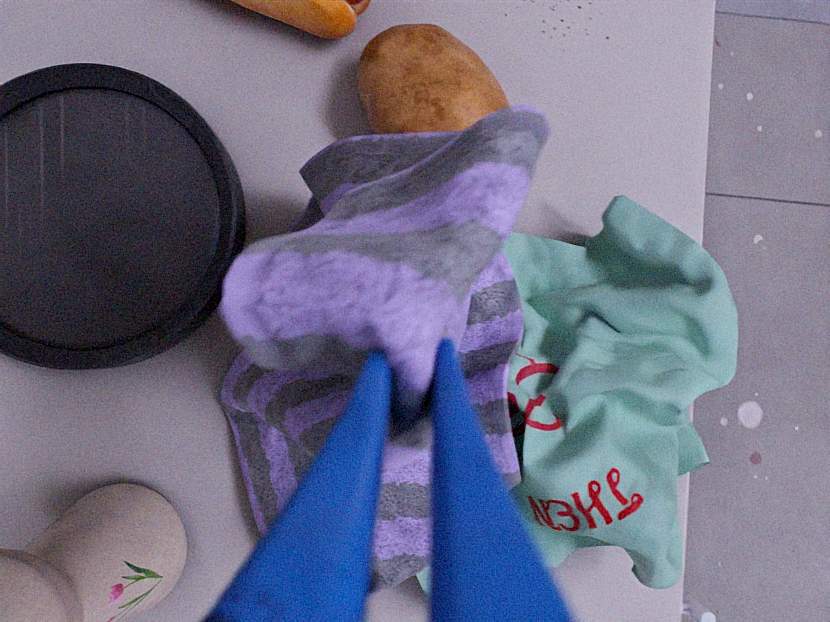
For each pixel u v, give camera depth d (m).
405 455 0.119
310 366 0.118
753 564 1.235
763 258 1.283
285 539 0.064
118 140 0.332
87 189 0.330
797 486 1.250
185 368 0.340
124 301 0.326
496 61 0.359
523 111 0.130
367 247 0.106
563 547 0.330
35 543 0.255
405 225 0.122
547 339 0.330
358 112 0.354
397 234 0.117
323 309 0.100
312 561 0.061
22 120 0.331
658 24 0.364
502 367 0.294
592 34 0.362
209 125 0.351
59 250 0.327
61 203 0.329
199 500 0.335
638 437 0.302
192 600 0.331
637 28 0.364
